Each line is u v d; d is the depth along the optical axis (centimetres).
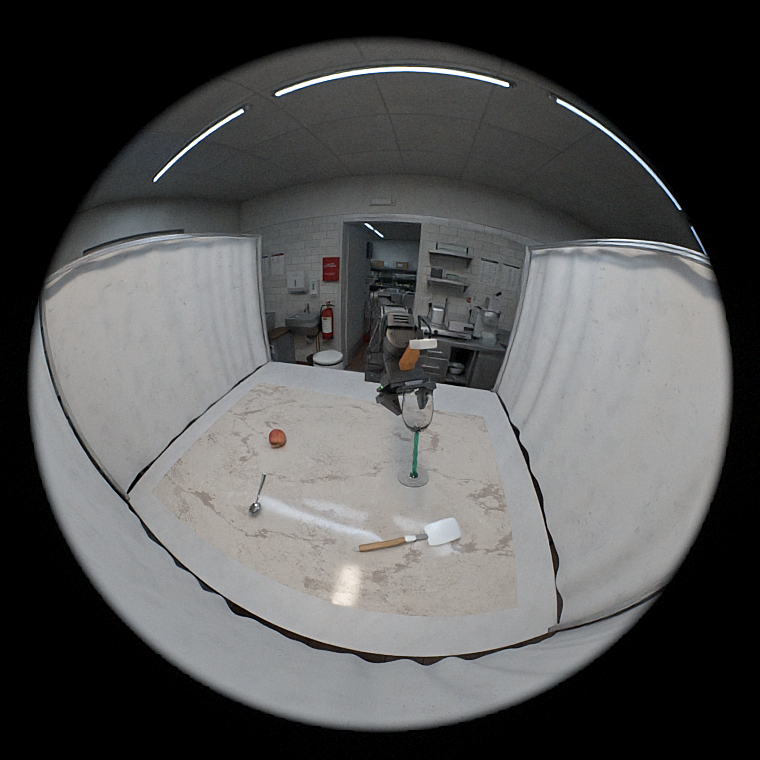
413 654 19.4
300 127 64.5
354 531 51.4
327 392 113.4
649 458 18.1
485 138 66.0
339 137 86.9
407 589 36.5
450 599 33.0
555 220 143.3
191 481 53.6
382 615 30.1
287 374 128.0
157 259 43.1
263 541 43.8
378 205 185.9
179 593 12.3
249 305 113.0
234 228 208.4
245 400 100.6
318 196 187.2
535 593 28.1
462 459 77.0
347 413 98.8
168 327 59.9
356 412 99.9
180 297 63.1
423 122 63.8
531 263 81.8
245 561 36.7
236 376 114.1
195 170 68.0
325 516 54.7
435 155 110.1
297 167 131.7
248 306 112.5
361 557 44.5
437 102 38.9
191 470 57.6
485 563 40.9
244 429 82.3
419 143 93.8
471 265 202.9
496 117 38.0
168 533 33.2
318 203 192.3
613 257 28.3
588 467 38.7
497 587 33.5
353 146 103.1
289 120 52.6
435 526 52.7
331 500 59.8
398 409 43.9
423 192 169.6
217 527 42.9
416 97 37.0
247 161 92.9
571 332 56.4
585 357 48.0
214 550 36.2
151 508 37.0
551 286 66.2
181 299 64.0
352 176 169.2
